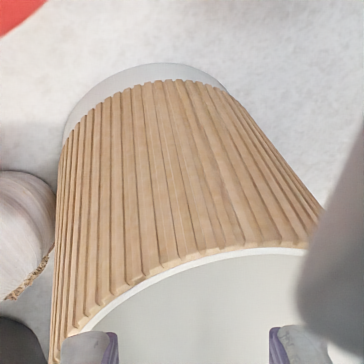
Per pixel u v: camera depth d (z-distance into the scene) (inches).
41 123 11.43
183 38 11.02
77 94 11.24
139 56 11.05
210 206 8.18
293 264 10.90
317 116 12.59
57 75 10.95
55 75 10.94
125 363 10.58
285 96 12.15
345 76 12.16
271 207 8.23
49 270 13.55
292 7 11.09
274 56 11.59
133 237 8.06
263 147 9.78
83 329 7.92
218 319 11.40
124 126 9.90
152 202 8.38
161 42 10.98
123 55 10.98
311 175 13.47
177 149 9.17
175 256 7.57
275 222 7.98
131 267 7.79
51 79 10.97
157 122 9.70
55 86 11.06
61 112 11.38
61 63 10.83
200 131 9.53
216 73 11.55
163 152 9.16
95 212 8.84
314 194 13.81
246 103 12.07
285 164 9.84
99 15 10.47
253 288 11.41
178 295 11.74
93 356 6.81
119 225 8.35
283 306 10.93
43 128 11.50
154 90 10.43
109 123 10.06
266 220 8.05
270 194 8.57
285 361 6.69
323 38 11.58
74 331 7.92
